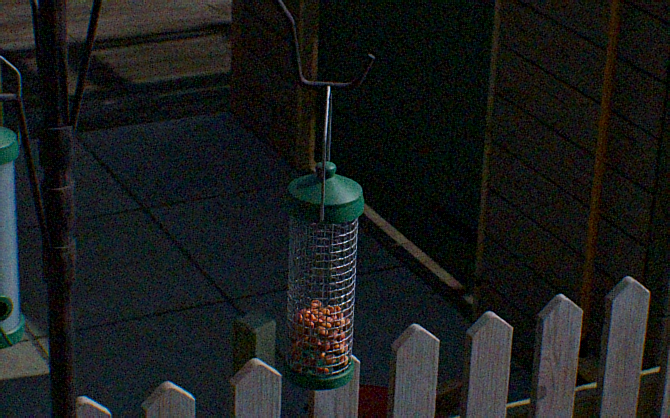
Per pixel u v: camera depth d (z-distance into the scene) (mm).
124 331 4414
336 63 5140
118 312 4502
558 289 4199
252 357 3771
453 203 4652
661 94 3706
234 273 4731
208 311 4531
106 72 6052
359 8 4959
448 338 4464
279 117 5447
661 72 3693
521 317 4348
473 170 4539
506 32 4210
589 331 4086
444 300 4650
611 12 3733
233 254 4833
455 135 4588
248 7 5531
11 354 4283
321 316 1724
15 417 4027
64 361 1747
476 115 4480
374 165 5024
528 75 4151
